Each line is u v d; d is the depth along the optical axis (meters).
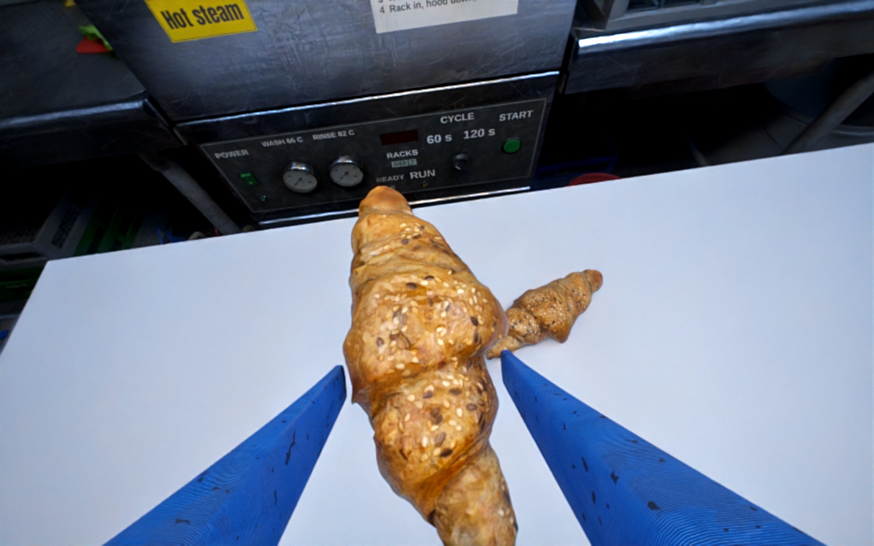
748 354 0.379
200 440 0.382
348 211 0.837
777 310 0.400
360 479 0.351
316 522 0.336
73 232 1.069
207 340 0.440
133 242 1.282
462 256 0.469
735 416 0.351
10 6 0.914
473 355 0.125
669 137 1.658
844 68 1.042
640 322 0.406
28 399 0.421
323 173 0.727
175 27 0.479
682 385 0.369
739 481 0.325
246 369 0.417
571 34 0.556
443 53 0.543
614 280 0.434
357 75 0.560
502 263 0.459
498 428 0.364
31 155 0.622
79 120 0.564
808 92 1.125
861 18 0.546
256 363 0.420
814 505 0.312
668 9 0.603
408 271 0.130
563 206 0.496
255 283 0.475
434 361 0.116
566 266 0.449
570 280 0.403
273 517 0.069
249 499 0.062
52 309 0.481
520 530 0.321
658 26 0.538
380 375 0.114
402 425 0.111
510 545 0.103
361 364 0.120
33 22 0.855
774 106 0.951
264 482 0.068
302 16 0.483
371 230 0.159
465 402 0.113
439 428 0.107
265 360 0.420
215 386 0.410
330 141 0.662
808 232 0.445
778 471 0.327
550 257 0.458
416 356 0.114
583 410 0.077
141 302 0.475
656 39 0.542
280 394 0.399
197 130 0.616
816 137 0.825
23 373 0.438
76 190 1.094
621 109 1.570
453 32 0.519
